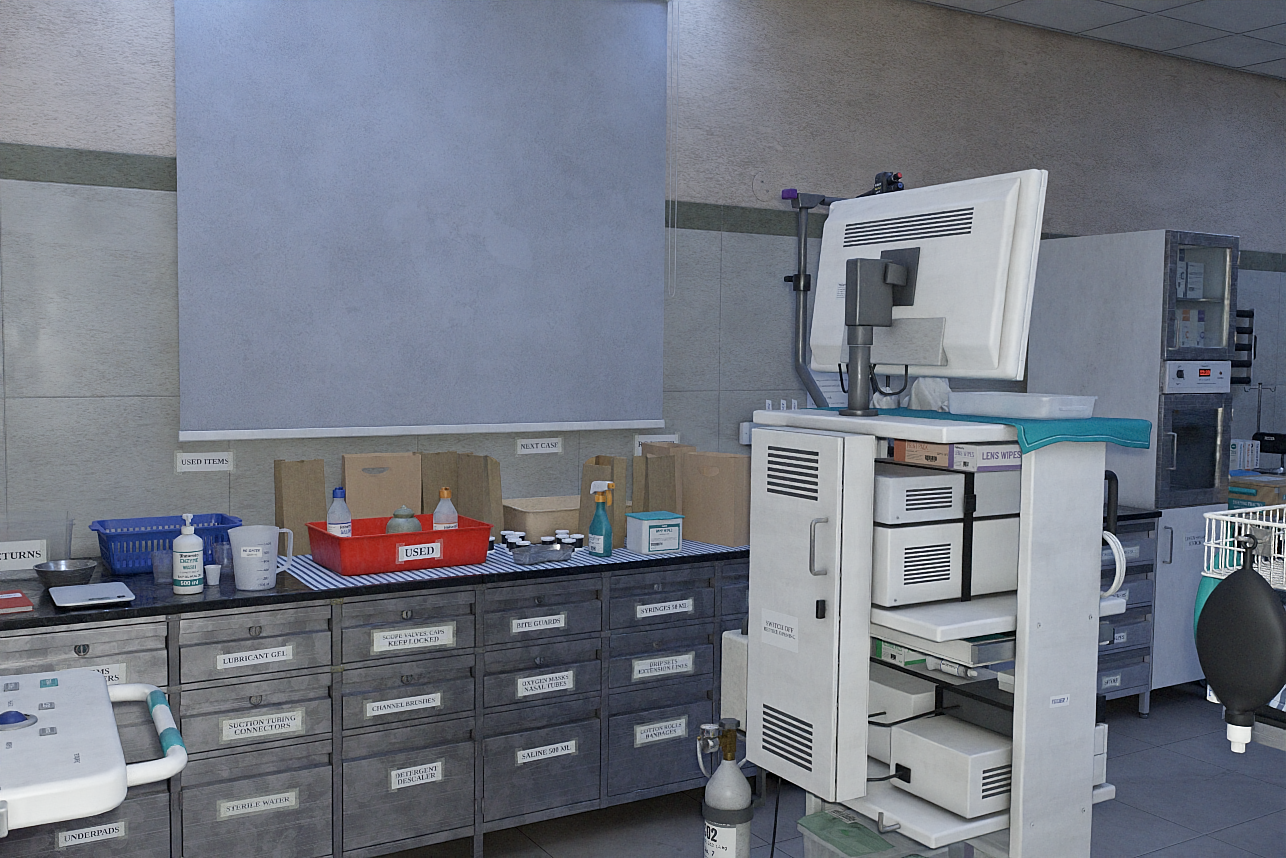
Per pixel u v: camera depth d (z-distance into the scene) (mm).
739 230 4591
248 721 2999
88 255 3435
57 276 3397
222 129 3543
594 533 3577
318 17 3666
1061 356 5189
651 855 3486
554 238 4124
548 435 4227
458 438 4053
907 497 2297
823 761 2315
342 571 3225
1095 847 3580
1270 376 6424
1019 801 2270
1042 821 2299
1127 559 4722
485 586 3305
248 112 3578
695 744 3707
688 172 4464
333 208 3727
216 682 2954
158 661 2880
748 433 4637
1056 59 5435
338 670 3106
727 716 2798
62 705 1715
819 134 4768
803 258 2861
